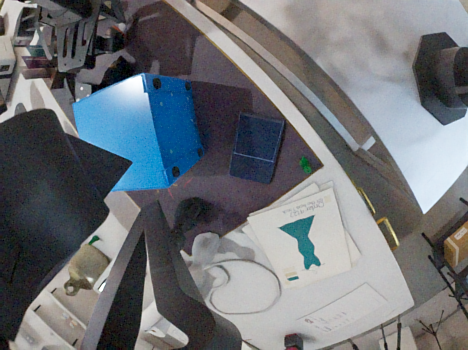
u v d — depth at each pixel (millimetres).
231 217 333
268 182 292
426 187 347
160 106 193
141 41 259
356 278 337
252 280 378
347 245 309
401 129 325
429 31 232
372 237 300
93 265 412
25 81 326
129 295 62
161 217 85
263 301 399
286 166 288
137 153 192
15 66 317
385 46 277
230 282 391
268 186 303
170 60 264
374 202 1022
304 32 306
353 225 299
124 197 365
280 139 269
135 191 354
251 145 277
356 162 972
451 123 285
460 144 291
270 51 872
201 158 307
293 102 938
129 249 75
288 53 860
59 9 115
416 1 214
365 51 292
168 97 209
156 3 234
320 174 282
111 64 259
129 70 265
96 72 288
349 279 340
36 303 1324
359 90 321
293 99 933
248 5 304
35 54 208
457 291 579
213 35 242
